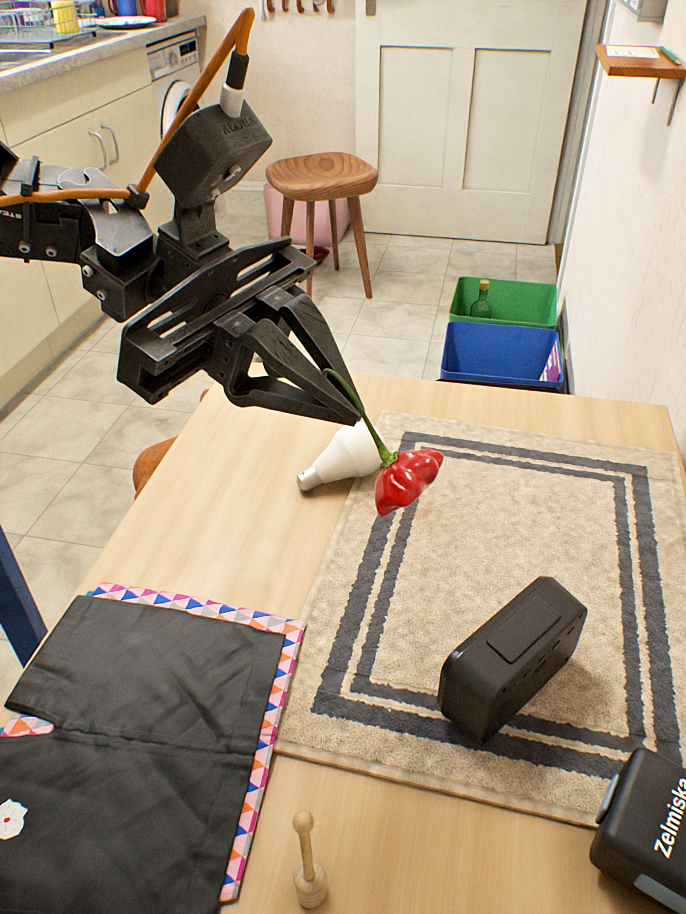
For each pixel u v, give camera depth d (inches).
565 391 77.48
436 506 28.51
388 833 18.49
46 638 23.57
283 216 109.01
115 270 15.22
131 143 104.36
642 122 53.62
